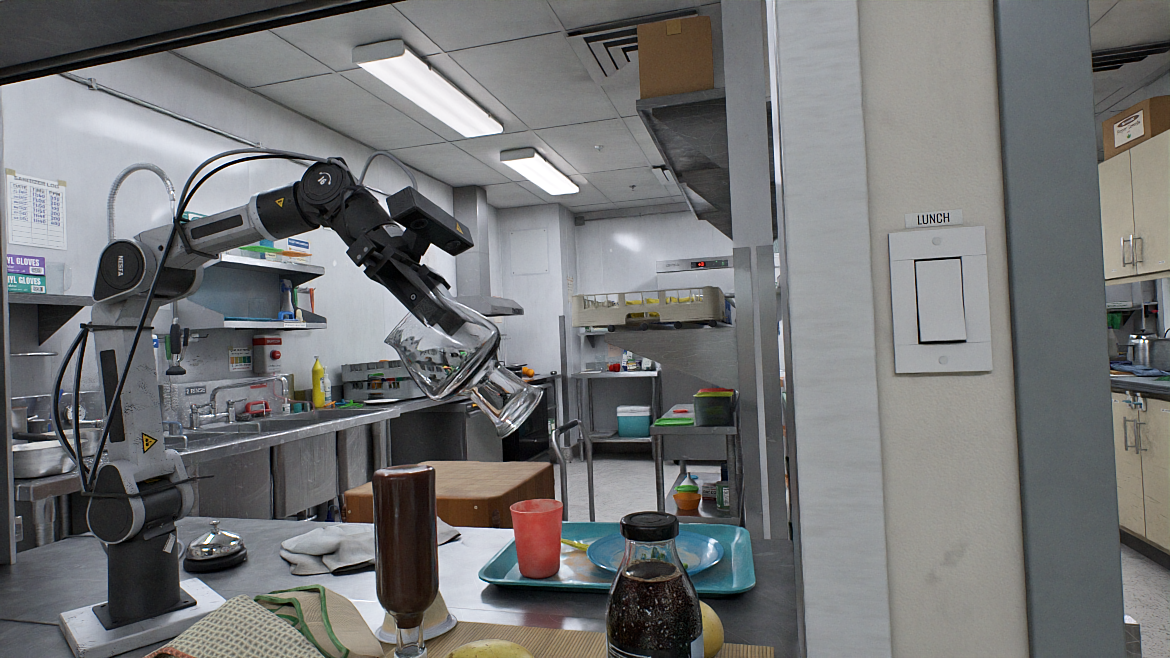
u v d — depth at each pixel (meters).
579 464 6.353
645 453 6.796
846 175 0.524
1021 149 0.492
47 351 2.381
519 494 1.875
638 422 6.414
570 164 5.121
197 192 3.060
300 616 0.639
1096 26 3.101
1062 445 0.484
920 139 0.522
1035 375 0.489
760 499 1.966
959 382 0.513
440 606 0.705
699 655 0.438
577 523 1.036
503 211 6.665
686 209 6.748
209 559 0.944
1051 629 0.485
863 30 0.534
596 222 7.013
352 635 0.639
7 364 1.020
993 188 0.507
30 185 2.350
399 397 3.881
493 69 3.291
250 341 3.335
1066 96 0.484
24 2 0.802
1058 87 0.485
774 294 1.957
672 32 2.166
